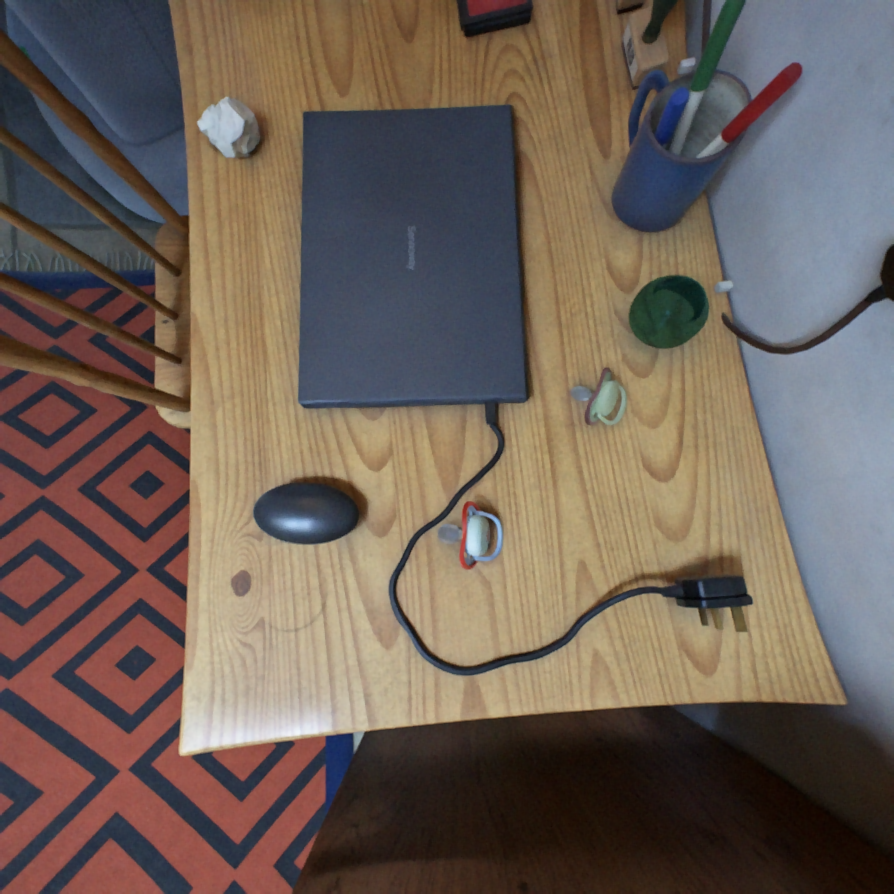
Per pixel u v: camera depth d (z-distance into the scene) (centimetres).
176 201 131.2
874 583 42.9
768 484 48.9
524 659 45.3
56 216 142.0
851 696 47.3
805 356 46.6
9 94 148.9
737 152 54.1
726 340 52.2
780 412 50.1
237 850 108.3
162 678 115.3
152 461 126.3
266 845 108.2
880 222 40.3
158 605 118.8
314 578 47.8
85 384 63.7
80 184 144.0
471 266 52.1
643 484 49.1
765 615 46.4
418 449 50.3
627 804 51.1
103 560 121.3
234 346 53.2
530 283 54.1
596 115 58.3
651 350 52.1
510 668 45.7
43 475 126.0
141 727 113.4
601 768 58.8
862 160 41.8
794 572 47.2
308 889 43.7
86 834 110.1
